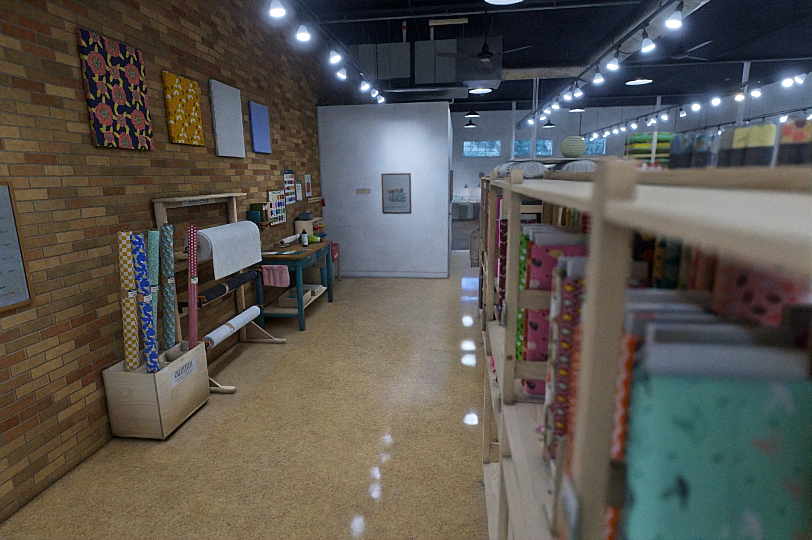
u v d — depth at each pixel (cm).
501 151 1708.0
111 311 305.0
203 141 406.6
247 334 481.8
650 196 55.6
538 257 142.7
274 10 292.1
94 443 292.0
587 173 152.2
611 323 51.2
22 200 241.8
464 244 1134.8
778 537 48.6
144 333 284.4
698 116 1592.2
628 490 53.1
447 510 236.8
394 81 710.7
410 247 765.5
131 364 298.7
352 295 666.4
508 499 132.7
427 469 270.0
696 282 90.0
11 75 235.0
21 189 241.1
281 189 590.5
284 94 602.0
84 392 283.6
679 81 1187.8
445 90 692.8
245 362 430.7
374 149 739.2
